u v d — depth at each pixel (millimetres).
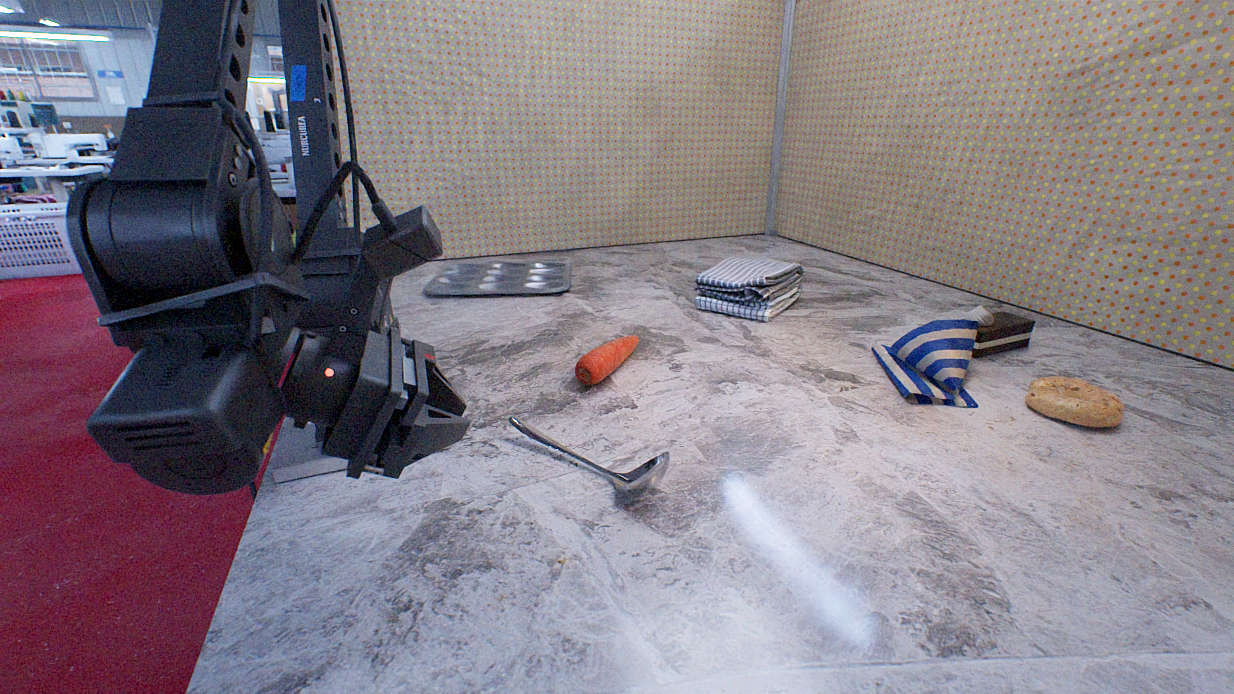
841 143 1359
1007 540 446
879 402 666
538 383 708
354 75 1134
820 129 1419
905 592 396
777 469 536
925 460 552
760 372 744
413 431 368
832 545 439
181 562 1529
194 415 259
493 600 387
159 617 1359
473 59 1209
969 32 1026
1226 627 370
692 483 514
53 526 1660
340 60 475
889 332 890
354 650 349
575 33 1271
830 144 1394
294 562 419
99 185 267
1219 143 737
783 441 583
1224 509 484
